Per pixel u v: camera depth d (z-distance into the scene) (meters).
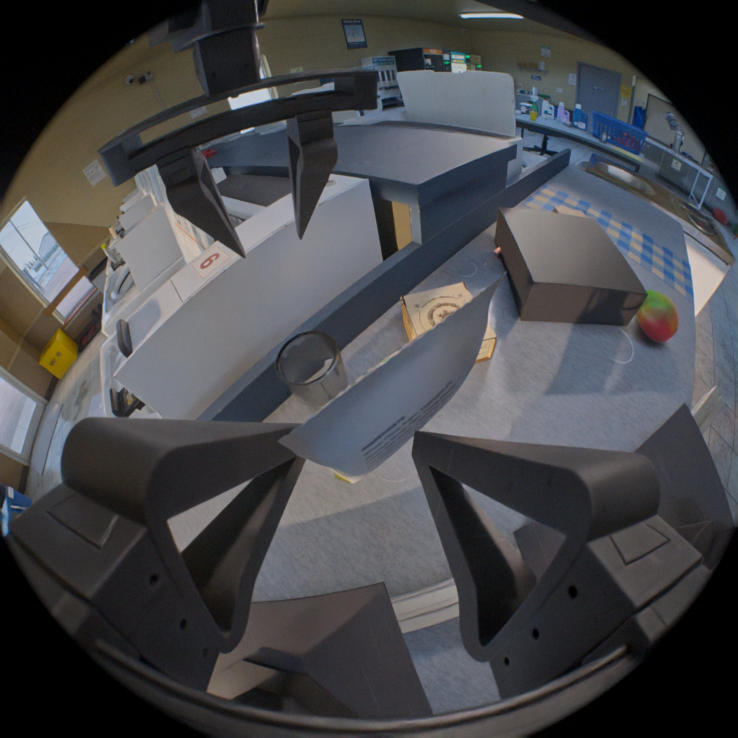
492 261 0.540
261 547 0.056
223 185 0.639
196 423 0.050
